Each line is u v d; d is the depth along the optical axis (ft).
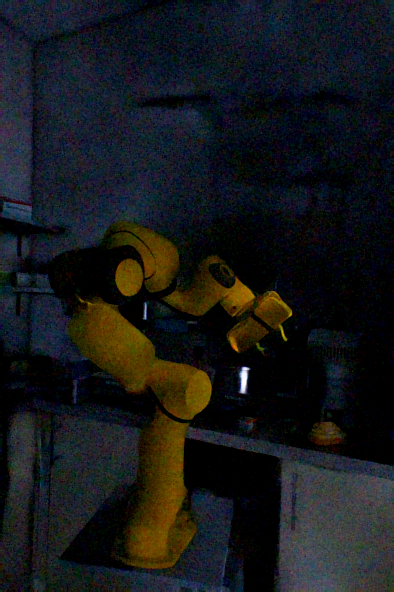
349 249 5.442
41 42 7.716
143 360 2.726
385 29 5.275
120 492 3.689
